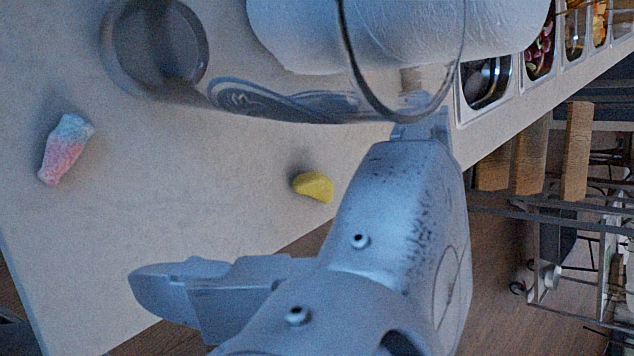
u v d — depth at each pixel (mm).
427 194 149
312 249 1545
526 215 1664
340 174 382
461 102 487
